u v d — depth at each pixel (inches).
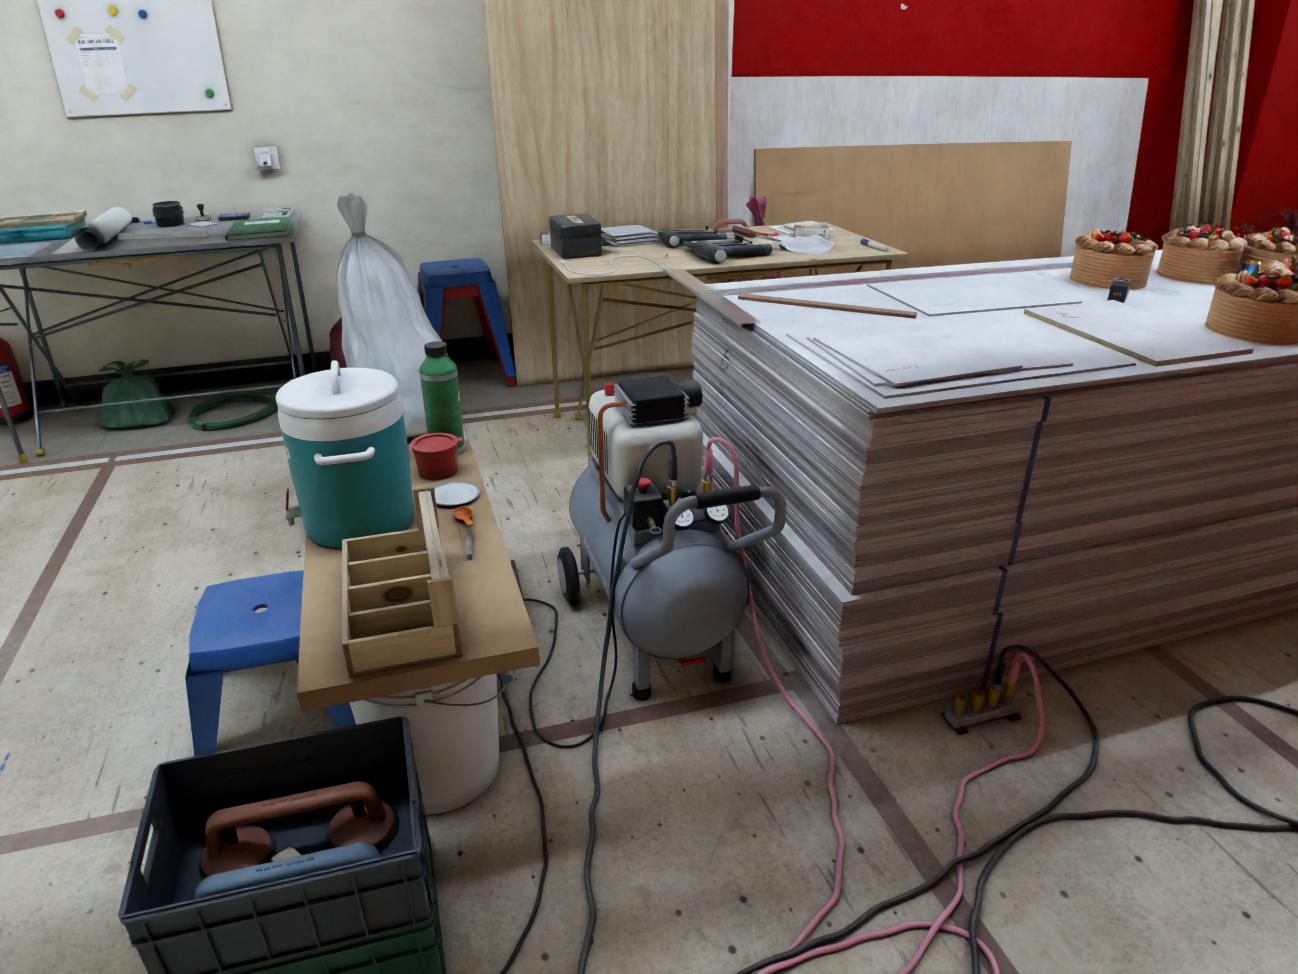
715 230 123.21
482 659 57.45
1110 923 56.89
